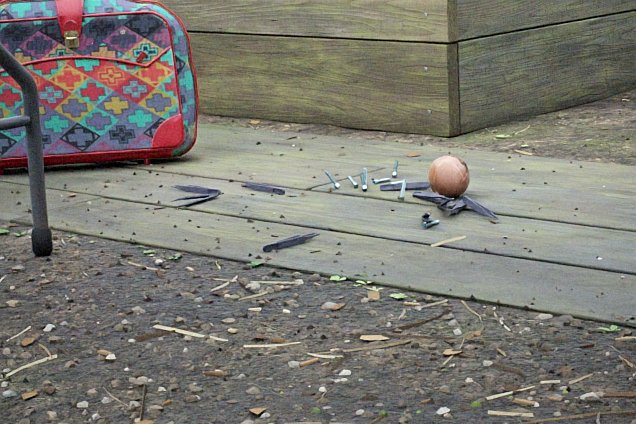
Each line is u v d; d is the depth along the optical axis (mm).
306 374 1989
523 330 2125
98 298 2388
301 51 3804
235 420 1836
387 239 2683
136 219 2900
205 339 2155
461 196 2965
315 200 2995
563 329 2128
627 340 2065
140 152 3403
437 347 2070
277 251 2609
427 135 3605
